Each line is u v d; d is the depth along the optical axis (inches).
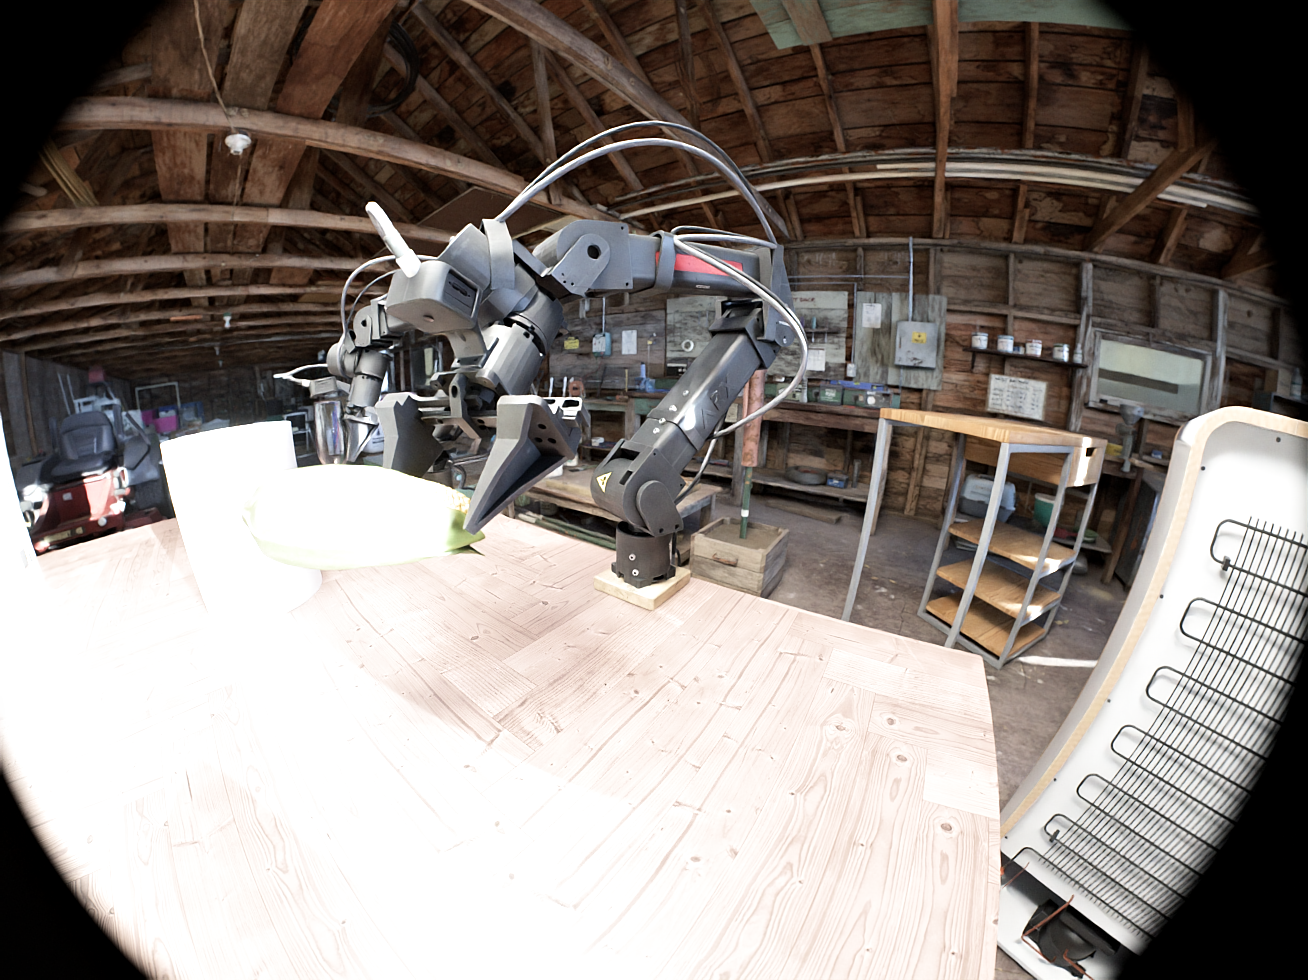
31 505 42.14
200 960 2.31
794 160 74.16
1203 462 9.60
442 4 63.03
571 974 4.23
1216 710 7.66
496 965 4.23
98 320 94.65
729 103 82.81
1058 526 84.28
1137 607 13.33
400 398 10.64
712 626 15.23
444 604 16.14
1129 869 9.10
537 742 9.71
